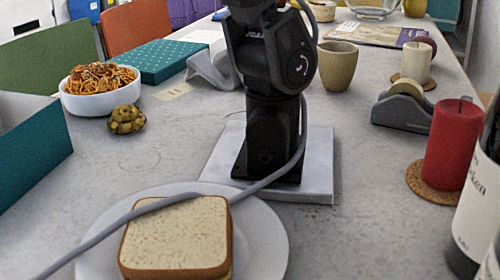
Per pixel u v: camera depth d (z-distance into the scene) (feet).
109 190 1.328
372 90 2.179
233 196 1.207
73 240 1.070
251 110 1.354
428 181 1.279
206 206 1.072
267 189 1.270
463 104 1.253
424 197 1.234
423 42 2.418
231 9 1.210
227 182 1.310
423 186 1.285
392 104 1.691
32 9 13.325
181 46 2.803
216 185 1.280
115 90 1.853
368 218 1.173
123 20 4.401
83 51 3.639
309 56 1.267
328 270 0.977
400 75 2.277
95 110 1.832
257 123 1.251
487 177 0.776
